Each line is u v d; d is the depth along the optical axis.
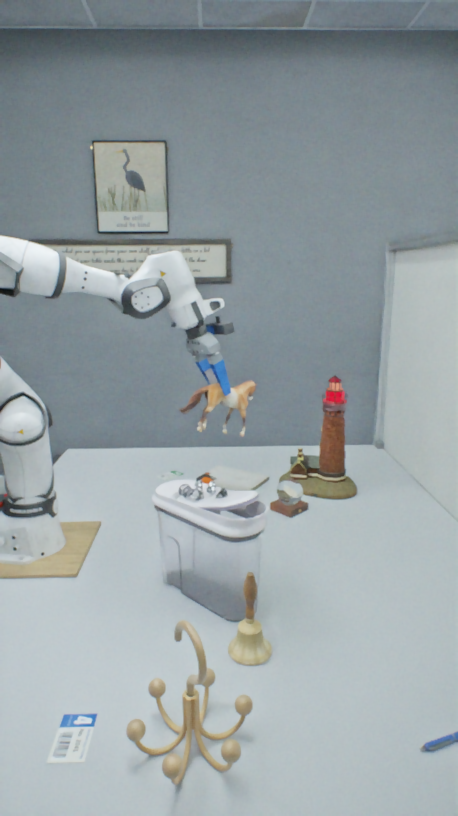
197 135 3.149
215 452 2.069
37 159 3.160
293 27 3.001
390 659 0.933
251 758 0.741
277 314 3.427
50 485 1.270
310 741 0.768
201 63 3.054
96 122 3.118
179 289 1.177
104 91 3.078
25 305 3.373
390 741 0.767
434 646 0.966
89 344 3.445
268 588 1.151
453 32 3.047
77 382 3.506
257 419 3.602
